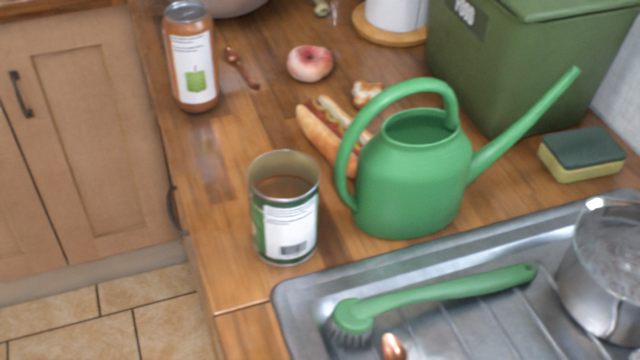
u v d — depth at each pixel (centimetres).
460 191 71.5
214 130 85.9
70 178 142.8
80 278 172.3
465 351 63.0
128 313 170.0
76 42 120.8
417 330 64.7
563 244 73.5
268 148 83.6
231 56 98.6
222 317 64.8
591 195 78.9
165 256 178.1
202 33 79.2
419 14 100.9
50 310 169.9
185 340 164.6
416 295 63.2
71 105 130.7
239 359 61.4
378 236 72.5
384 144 66.0
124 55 126.2
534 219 75.2
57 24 117.0
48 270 160.5
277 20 107.0
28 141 132.2
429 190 67.4
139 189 152.2
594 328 63.6
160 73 95.1
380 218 70.4
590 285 61.6
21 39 116.5
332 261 70.4
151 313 170.2
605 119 89.3
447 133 73.0
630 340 62.3
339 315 61.2
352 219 74.4
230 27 105.0
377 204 69.1
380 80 95.3
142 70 130.0
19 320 167.3
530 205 77.4
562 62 76.8
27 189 140.7
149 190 153.6
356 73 96.4
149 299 173.4
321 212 75.6
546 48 73.8
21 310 169.6
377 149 66.6
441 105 91.3
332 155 78.6
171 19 77.9
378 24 102.3
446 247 71.9
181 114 88.2
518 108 80.7
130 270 177.1
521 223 74.7
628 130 85.9
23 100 125.3
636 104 83.5
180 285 177.1
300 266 69.7
